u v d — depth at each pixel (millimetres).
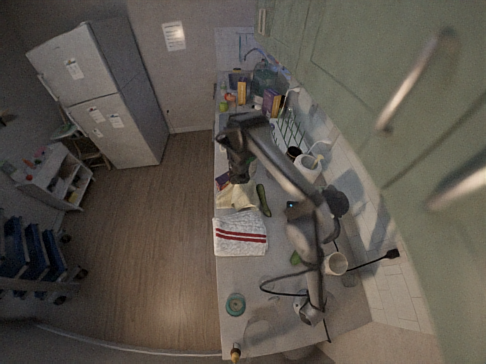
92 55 766
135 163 1840
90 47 719
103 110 1157
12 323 572
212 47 1425
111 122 1283
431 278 88
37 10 614
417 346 227
